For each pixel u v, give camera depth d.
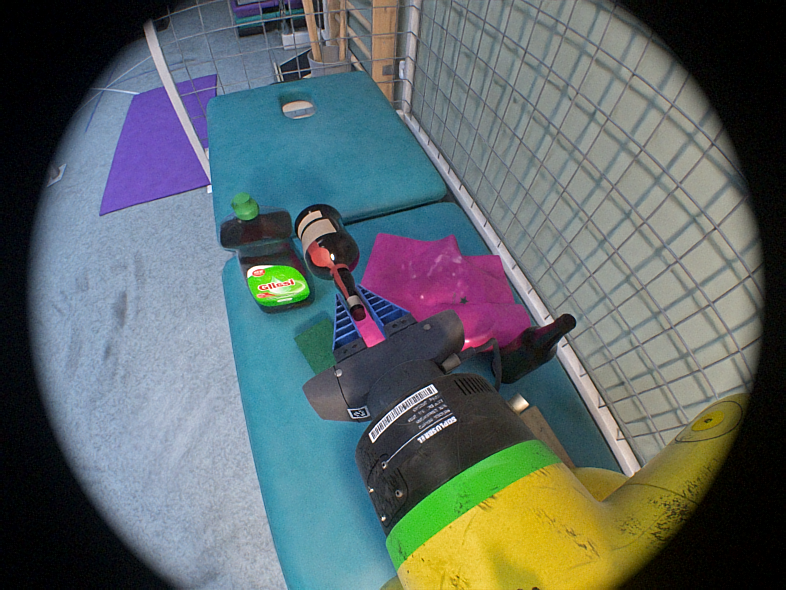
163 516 0.815
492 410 0.164
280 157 0.842
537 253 0.984
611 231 0.709
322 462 0.497
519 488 0.125
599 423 0.864
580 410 0.566
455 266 0.648
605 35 0.546
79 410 0.930
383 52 1.384
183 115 1.126
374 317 0.290
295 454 0.502
